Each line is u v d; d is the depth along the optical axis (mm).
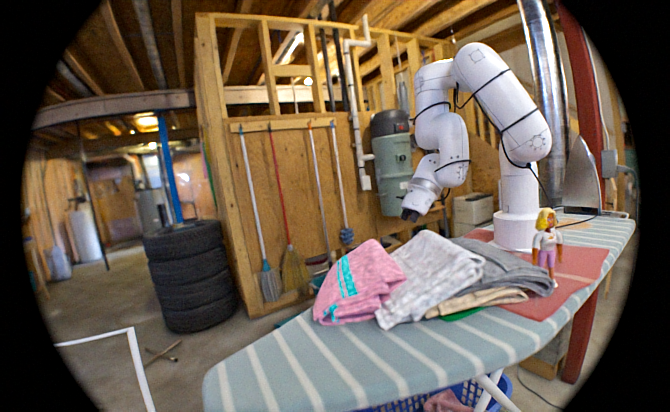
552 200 1004
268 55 2035
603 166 836
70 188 5299
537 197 571
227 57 2629
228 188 1978
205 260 2012
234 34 2200
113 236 7171
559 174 969
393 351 337
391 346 347
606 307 1443
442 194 2866
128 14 1844
